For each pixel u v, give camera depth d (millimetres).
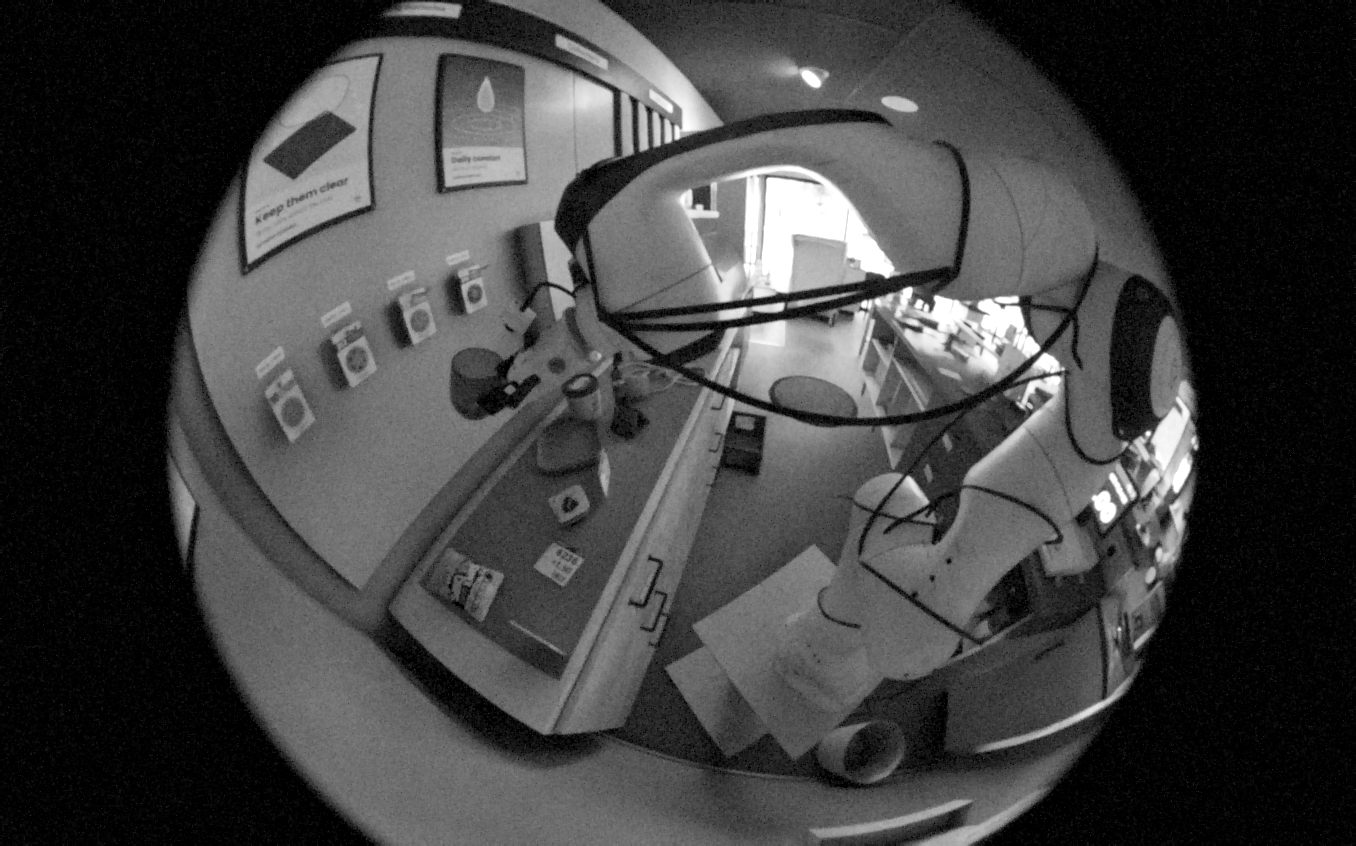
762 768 701
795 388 2756
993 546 164
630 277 196
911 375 1641
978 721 431
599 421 910
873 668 208
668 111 1021
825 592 380
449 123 286
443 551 545
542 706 339
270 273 113
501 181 489
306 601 198
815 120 104
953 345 1571
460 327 545
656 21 493
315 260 191
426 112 226
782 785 540
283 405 188
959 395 1055
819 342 3668
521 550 570
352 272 270
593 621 469
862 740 708
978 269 107
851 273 4257
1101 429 81
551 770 300
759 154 131
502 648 408
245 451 124
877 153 99
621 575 548
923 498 288
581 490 650
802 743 332
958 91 401
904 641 187
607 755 555
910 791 271
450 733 233
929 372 1258
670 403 978
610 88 642
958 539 191
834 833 115
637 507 667
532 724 310
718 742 804
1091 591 248
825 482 1875
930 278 118
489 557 549
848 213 4032
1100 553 297
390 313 374
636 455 796
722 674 1039
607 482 708
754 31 540
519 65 319
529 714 323
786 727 362
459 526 604
